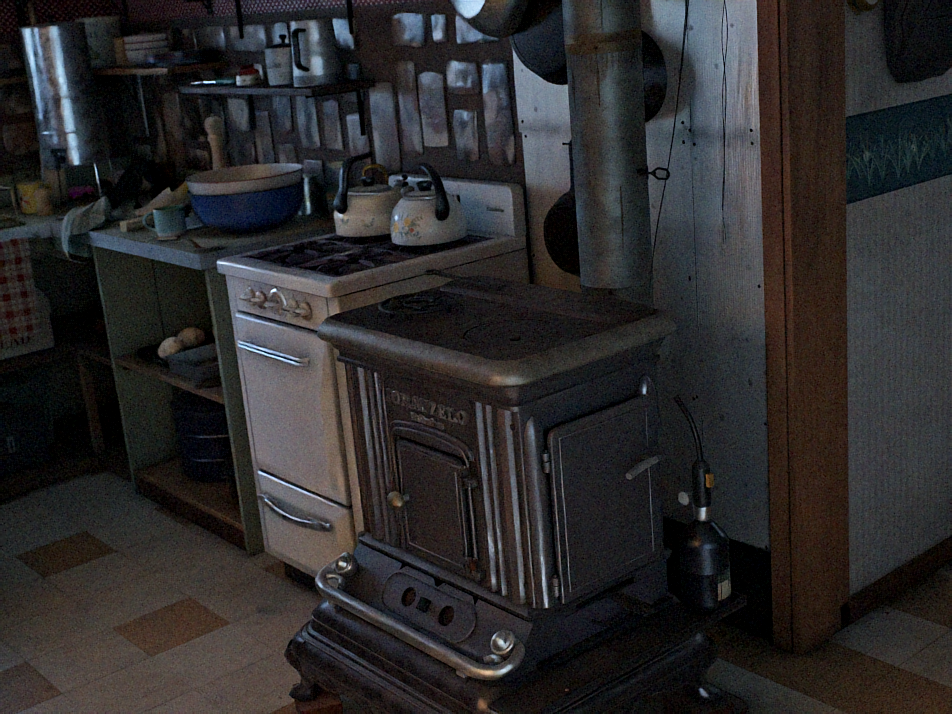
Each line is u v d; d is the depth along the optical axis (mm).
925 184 3010
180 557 3801
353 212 3385
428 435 2528
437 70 3480
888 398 3053
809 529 2914
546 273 3327
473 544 2500
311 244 3467
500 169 3379
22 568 3821
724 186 2794
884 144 2878
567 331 2416
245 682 3071
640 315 2474
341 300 2981
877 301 2959
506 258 3286
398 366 2528
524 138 3267
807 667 2922
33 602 3592
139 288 4219
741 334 2877
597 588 2491
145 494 4285
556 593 2393
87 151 4427
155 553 3845
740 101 2726
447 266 3163
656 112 2903
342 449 3108
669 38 2830
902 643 2988
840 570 3022
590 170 2665
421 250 3290
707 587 2563
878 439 3053
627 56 2597
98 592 3618
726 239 2844
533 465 2332
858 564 3083
